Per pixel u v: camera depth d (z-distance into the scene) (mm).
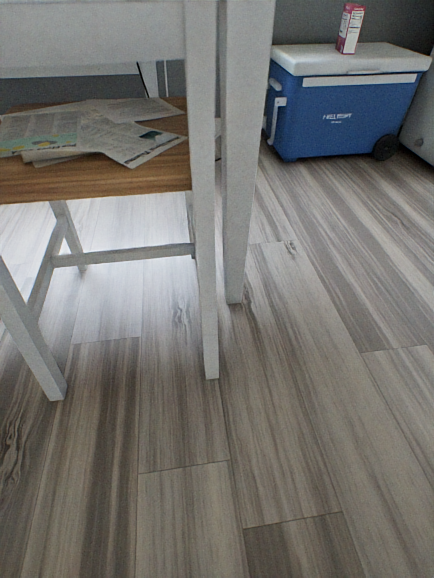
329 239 1120
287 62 1312
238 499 573
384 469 607
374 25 1571
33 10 280
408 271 1002
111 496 577
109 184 461
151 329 842
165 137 568
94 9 288
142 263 1030
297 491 582
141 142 547
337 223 1190
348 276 986
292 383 733
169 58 332
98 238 1125
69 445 638
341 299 918
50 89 1566
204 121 390
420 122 1502
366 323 856
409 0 1521
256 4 450
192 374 749
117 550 523
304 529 542
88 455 625
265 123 1810
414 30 1609
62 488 586
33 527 545
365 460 618
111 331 838
